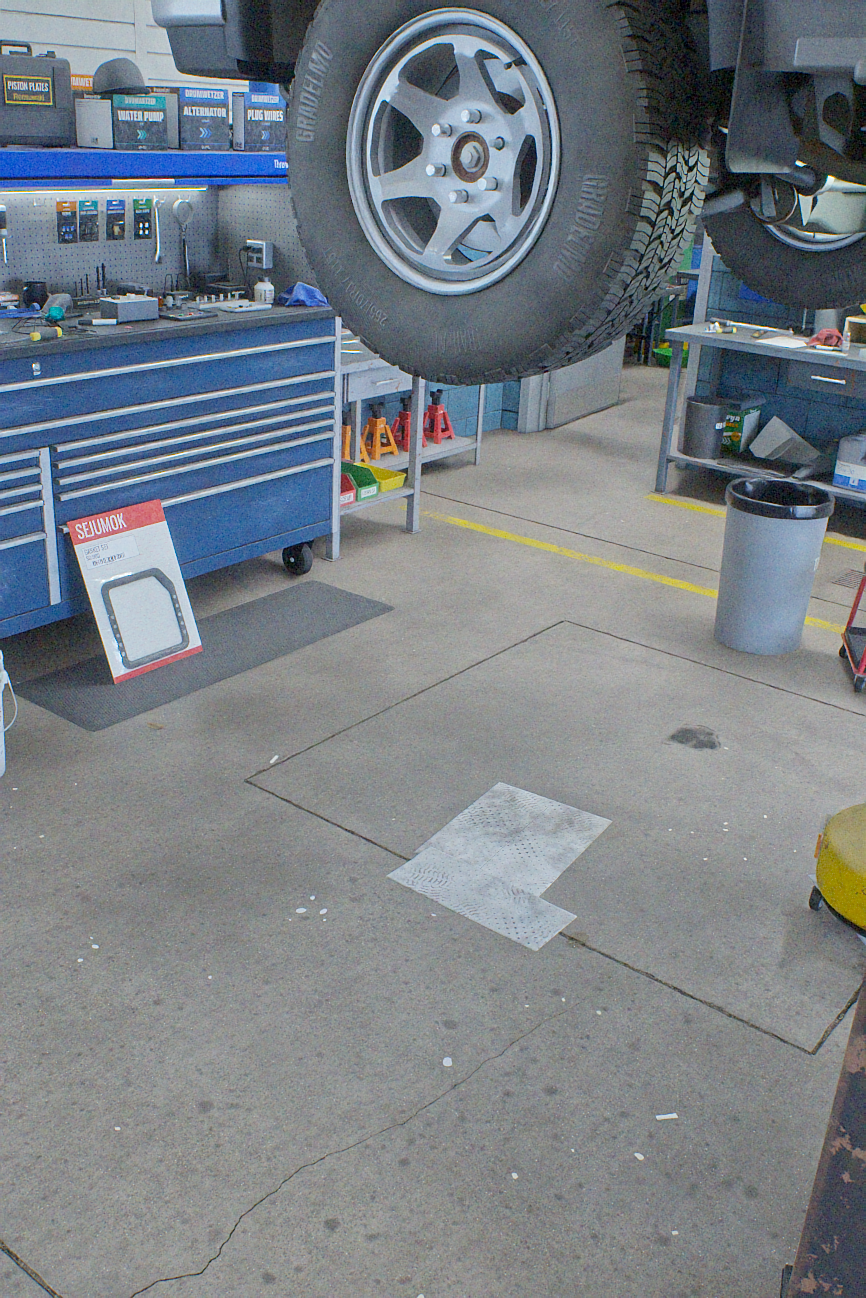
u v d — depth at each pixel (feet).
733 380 22.711
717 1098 8.345
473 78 6.840
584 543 19.301
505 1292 6.874
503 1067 8.527
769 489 15.803
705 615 16.686
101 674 13.995
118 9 16.049
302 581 17.142
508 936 9.889
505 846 11.116
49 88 12.666
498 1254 7.105
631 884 10.671
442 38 6.763
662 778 12.440
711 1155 7.874
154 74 16.774
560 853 11.052
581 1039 8.827
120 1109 7.994
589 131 6.275
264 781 12.001
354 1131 7.922
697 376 23.109
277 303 15.850
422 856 10.883
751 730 13.537
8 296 13.870
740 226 11.643
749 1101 8.333
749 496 15.748
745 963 9.726
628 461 24.175
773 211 7.892
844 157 6.910
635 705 13.982
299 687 13.993
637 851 11.163
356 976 9.355
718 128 7.591
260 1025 8.800
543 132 6.629
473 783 12.164
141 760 12.265
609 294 6.598
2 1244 7.008
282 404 15.559
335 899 10.259
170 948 9.554
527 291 6.790
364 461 21.316
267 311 15.181
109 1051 8.480
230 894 10.251
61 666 14.201
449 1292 6.857
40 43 15.342
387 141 7.388
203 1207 7.310
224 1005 8.978
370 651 15.025
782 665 15.240
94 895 10.142
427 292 7.303
